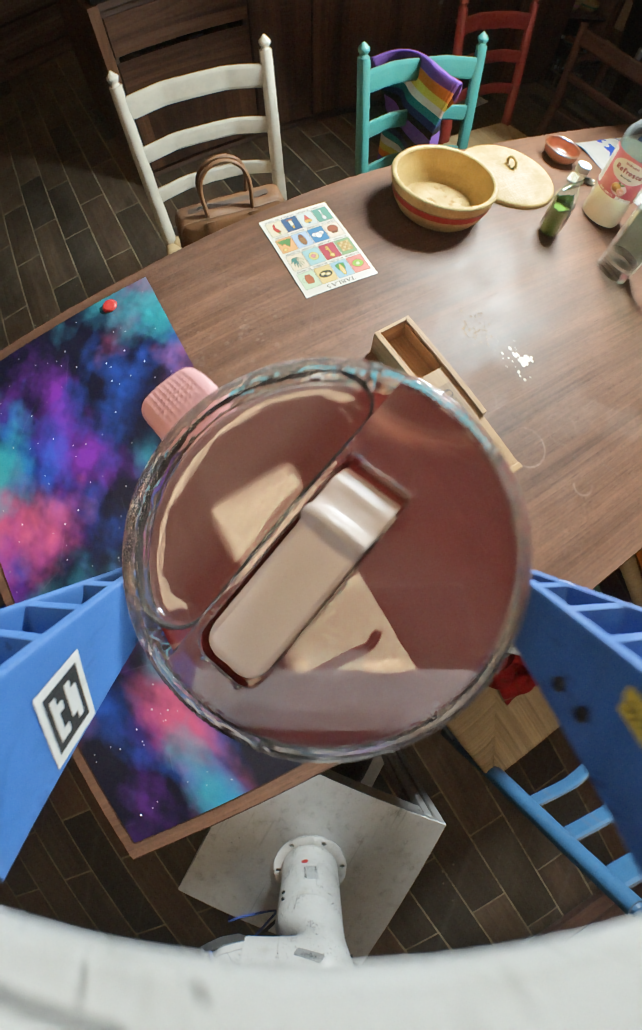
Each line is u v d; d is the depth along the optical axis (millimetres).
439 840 1222
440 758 1286
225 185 1795
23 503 673
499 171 829
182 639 107
